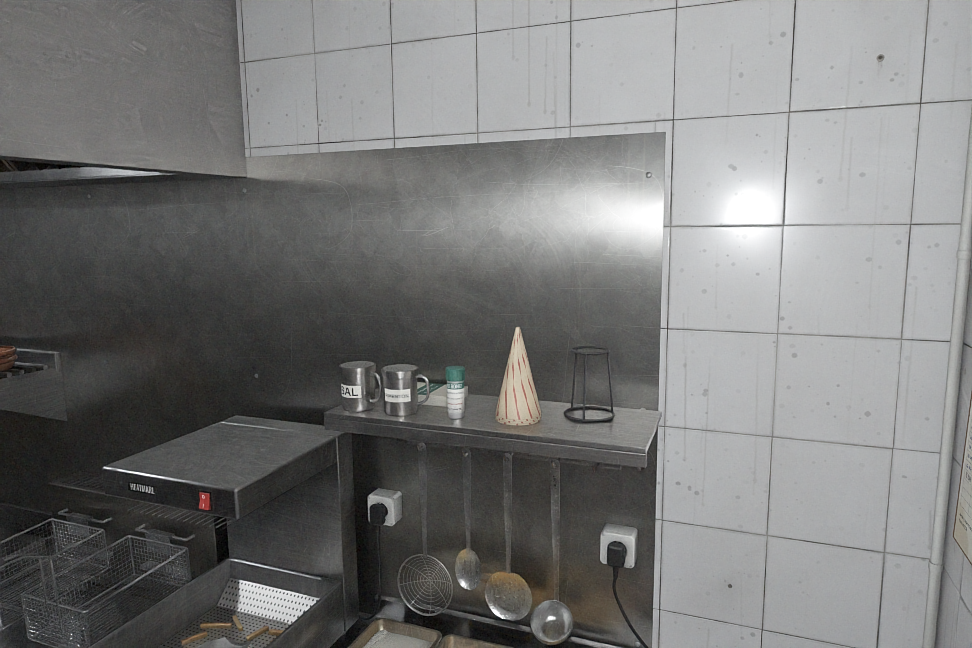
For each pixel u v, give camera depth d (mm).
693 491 1326
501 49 1343
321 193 1545
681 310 1285
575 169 1321
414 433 1271
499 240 1401
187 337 1759
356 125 1489
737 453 1284
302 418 1657
